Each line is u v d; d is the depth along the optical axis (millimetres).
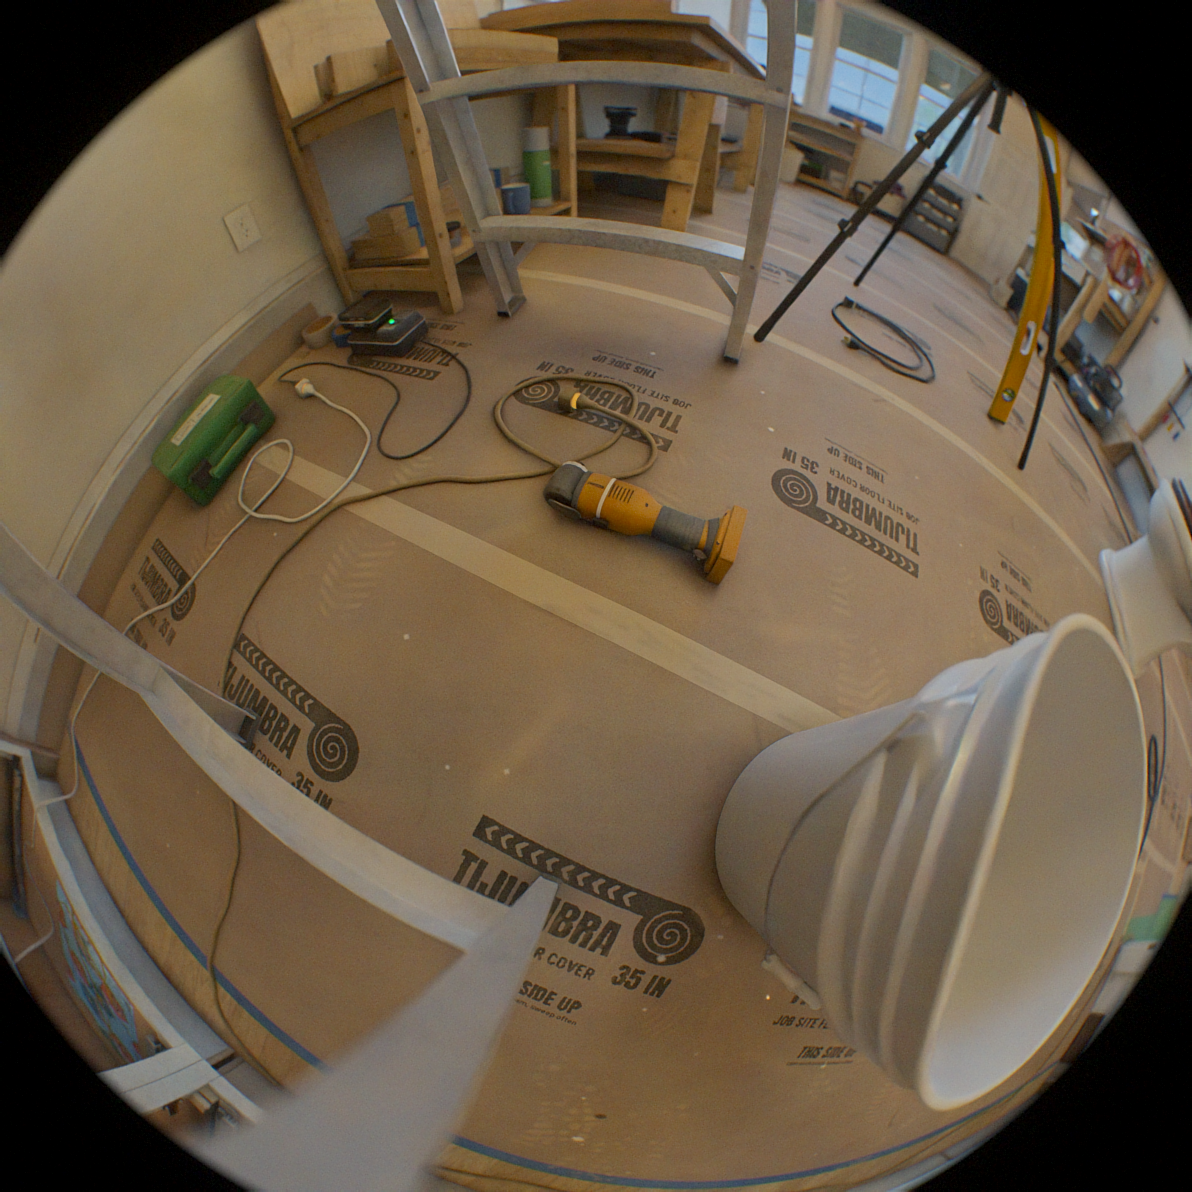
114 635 213
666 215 971
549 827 410
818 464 594
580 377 654
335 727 447
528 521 550
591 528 545
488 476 570
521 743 445
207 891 339
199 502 574
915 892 100
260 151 286
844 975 123
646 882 384
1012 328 1227
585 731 449
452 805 417
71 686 423
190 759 416
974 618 489
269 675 470
